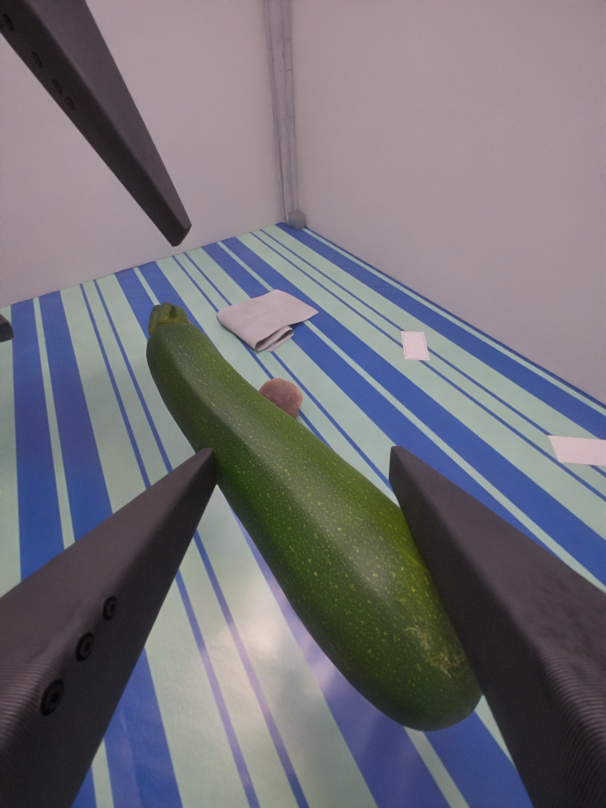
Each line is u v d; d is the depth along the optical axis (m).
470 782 0.191
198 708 0.218
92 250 0.580
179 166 0.569
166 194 0.116
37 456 0.357
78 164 0.498
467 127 0.356
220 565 0.275
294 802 0.189
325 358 0.435
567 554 0.266
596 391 0.363
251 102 0.565
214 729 0.211
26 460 0.354
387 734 0.205
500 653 0.051
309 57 0.500
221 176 0.614
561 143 0.296
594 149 0.280
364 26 0.404
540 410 0.362
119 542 0.066
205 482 0.106
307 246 0.654
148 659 0.236
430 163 0.410
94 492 0.325
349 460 0.333
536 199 0.331
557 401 0.368
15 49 0.105
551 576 0.055
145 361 0.451
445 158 0.391
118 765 0.203
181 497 0.086
